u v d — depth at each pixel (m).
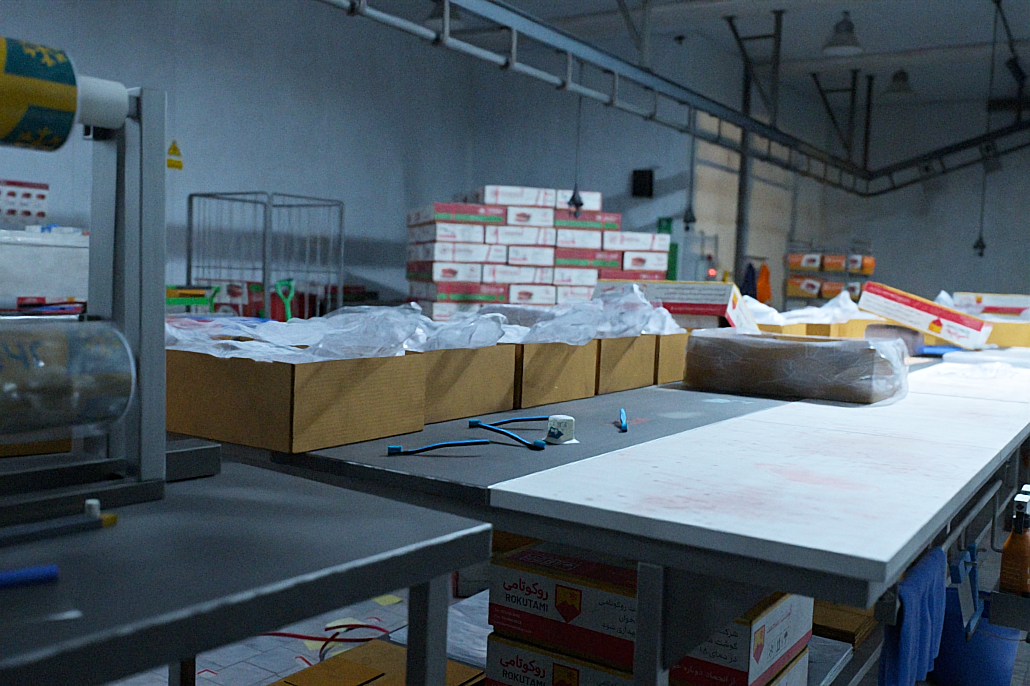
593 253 8.129
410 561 1.171
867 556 1.206
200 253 9.266
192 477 1.489
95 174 1.375
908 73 12.715
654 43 11.212
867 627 2.676
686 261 11.214
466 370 2.223
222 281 6.371
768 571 1.282
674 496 1.503
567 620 2.024
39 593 0.938
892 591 1.387
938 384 3.508
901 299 4.958
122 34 8.420
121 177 1.347
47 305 5.183
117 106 1.263
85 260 5.239
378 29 11.117
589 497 1.474
